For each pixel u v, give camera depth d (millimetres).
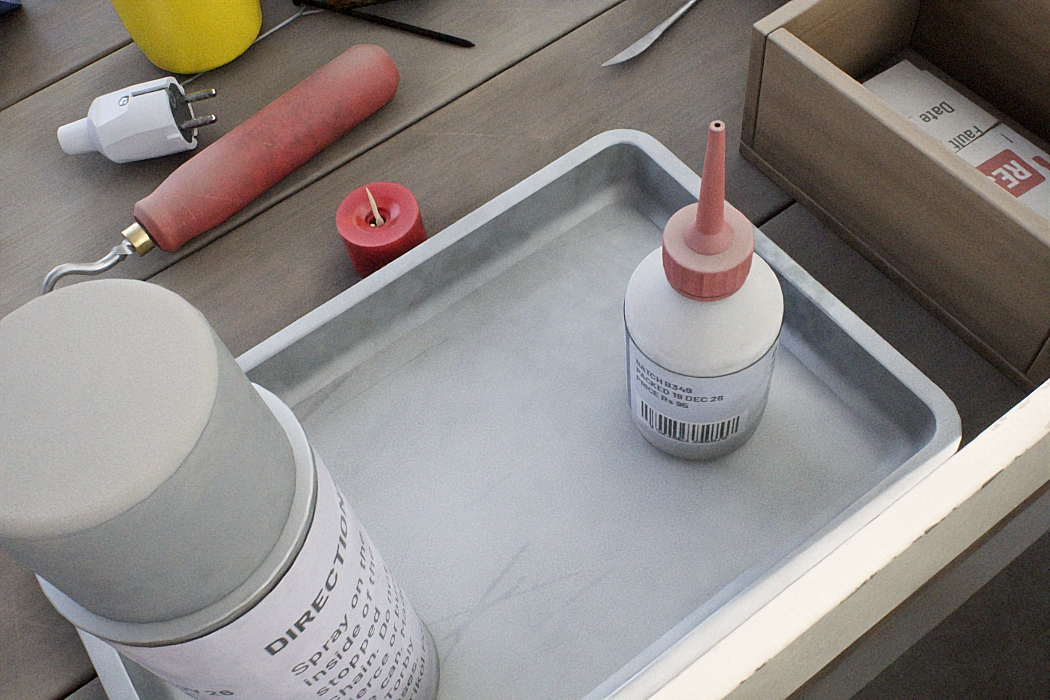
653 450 414
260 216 507
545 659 374
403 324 457
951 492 292
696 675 272
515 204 457
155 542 193
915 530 287
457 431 428
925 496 292
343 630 268
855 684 991
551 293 460
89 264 475
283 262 490
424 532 405
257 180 495
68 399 193
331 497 250
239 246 498
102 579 197
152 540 192
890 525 288
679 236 330
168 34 532
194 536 199
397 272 442
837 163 434
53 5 613
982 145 451
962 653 1188
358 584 270
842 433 409
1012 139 452
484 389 437
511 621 383
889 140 397
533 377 438
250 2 552
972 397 416
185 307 203
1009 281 385
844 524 362
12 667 398
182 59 547
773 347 356
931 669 1182
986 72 476
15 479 185
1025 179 439
